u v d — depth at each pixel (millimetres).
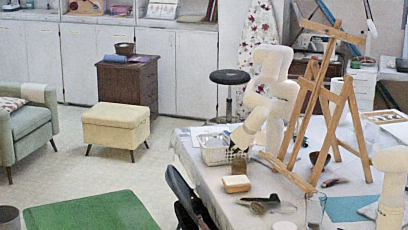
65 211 2208
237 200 2490
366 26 5111
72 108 5881
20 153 4230
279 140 2890
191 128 3347
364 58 4883
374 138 3232
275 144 2893
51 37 5719
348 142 3173
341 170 2823
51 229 2085
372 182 2694
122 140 4550
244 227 2303
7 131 4029
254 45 4978
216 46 5216
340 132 3319
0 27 5870
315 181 2521
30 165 4535
